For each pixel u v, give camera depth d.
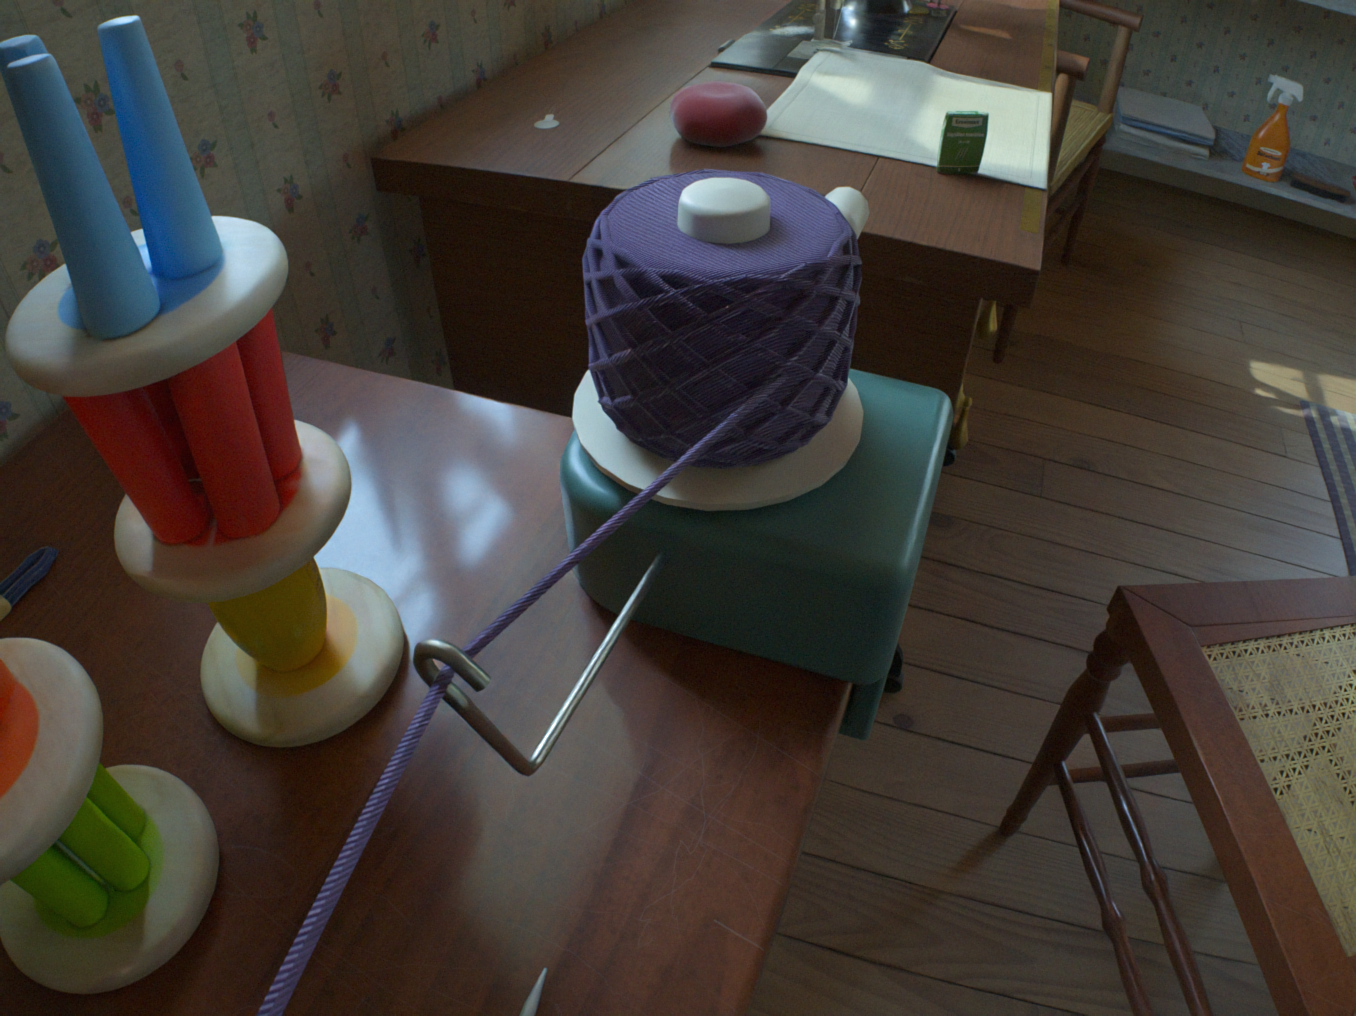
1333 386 1.792
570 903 0.258
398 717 0.302
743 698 0.314
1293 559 1.401
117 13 0.399
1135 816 0.747
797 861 0.278
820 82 0.719
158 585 0.231
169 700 0.299
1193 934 0.949
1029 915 0.974
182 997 0.224
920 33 0.856
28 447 0.396
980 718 1.171
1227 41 2.193
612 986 0.241
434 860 0.265
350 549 0.357
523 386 0.720
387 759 0.289
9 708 0.195
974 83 0.752
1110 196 2.416
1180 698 0.662
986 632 1.277
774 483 0.291
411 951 0.243
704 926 0.255
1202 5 2.154
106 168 0.427
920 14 0.920
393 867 0.262
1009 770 1.115
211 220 0.208
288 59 0.535
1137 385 1.737
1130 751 1.135
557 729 0.235
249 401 0.223
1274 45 2.148
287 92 0.545
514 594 0.344
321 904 0.113
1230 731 0.639
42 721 0.194
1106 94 1.768
